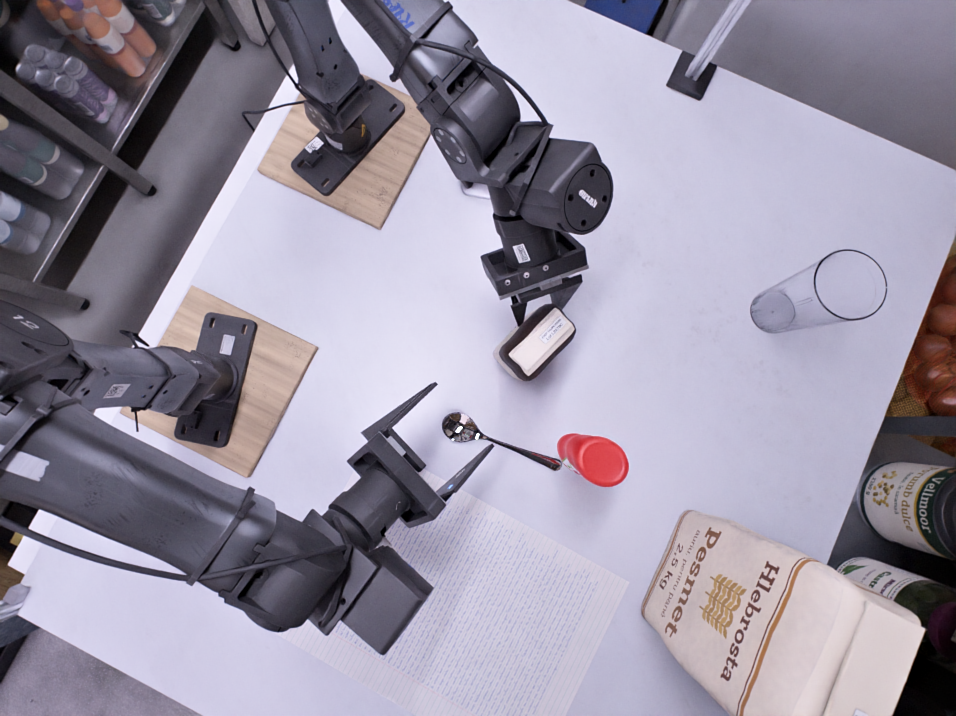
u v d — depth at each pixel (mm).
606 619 676
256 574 343
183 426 687
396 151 740
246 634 676
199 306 714
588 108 762
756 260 733
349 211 729
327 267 734
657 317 724
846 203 743
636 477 698
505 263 520
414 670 670
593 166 393
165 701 1362
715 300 727
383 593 403
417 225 741
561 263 498
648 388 712
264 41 1567
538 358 540
